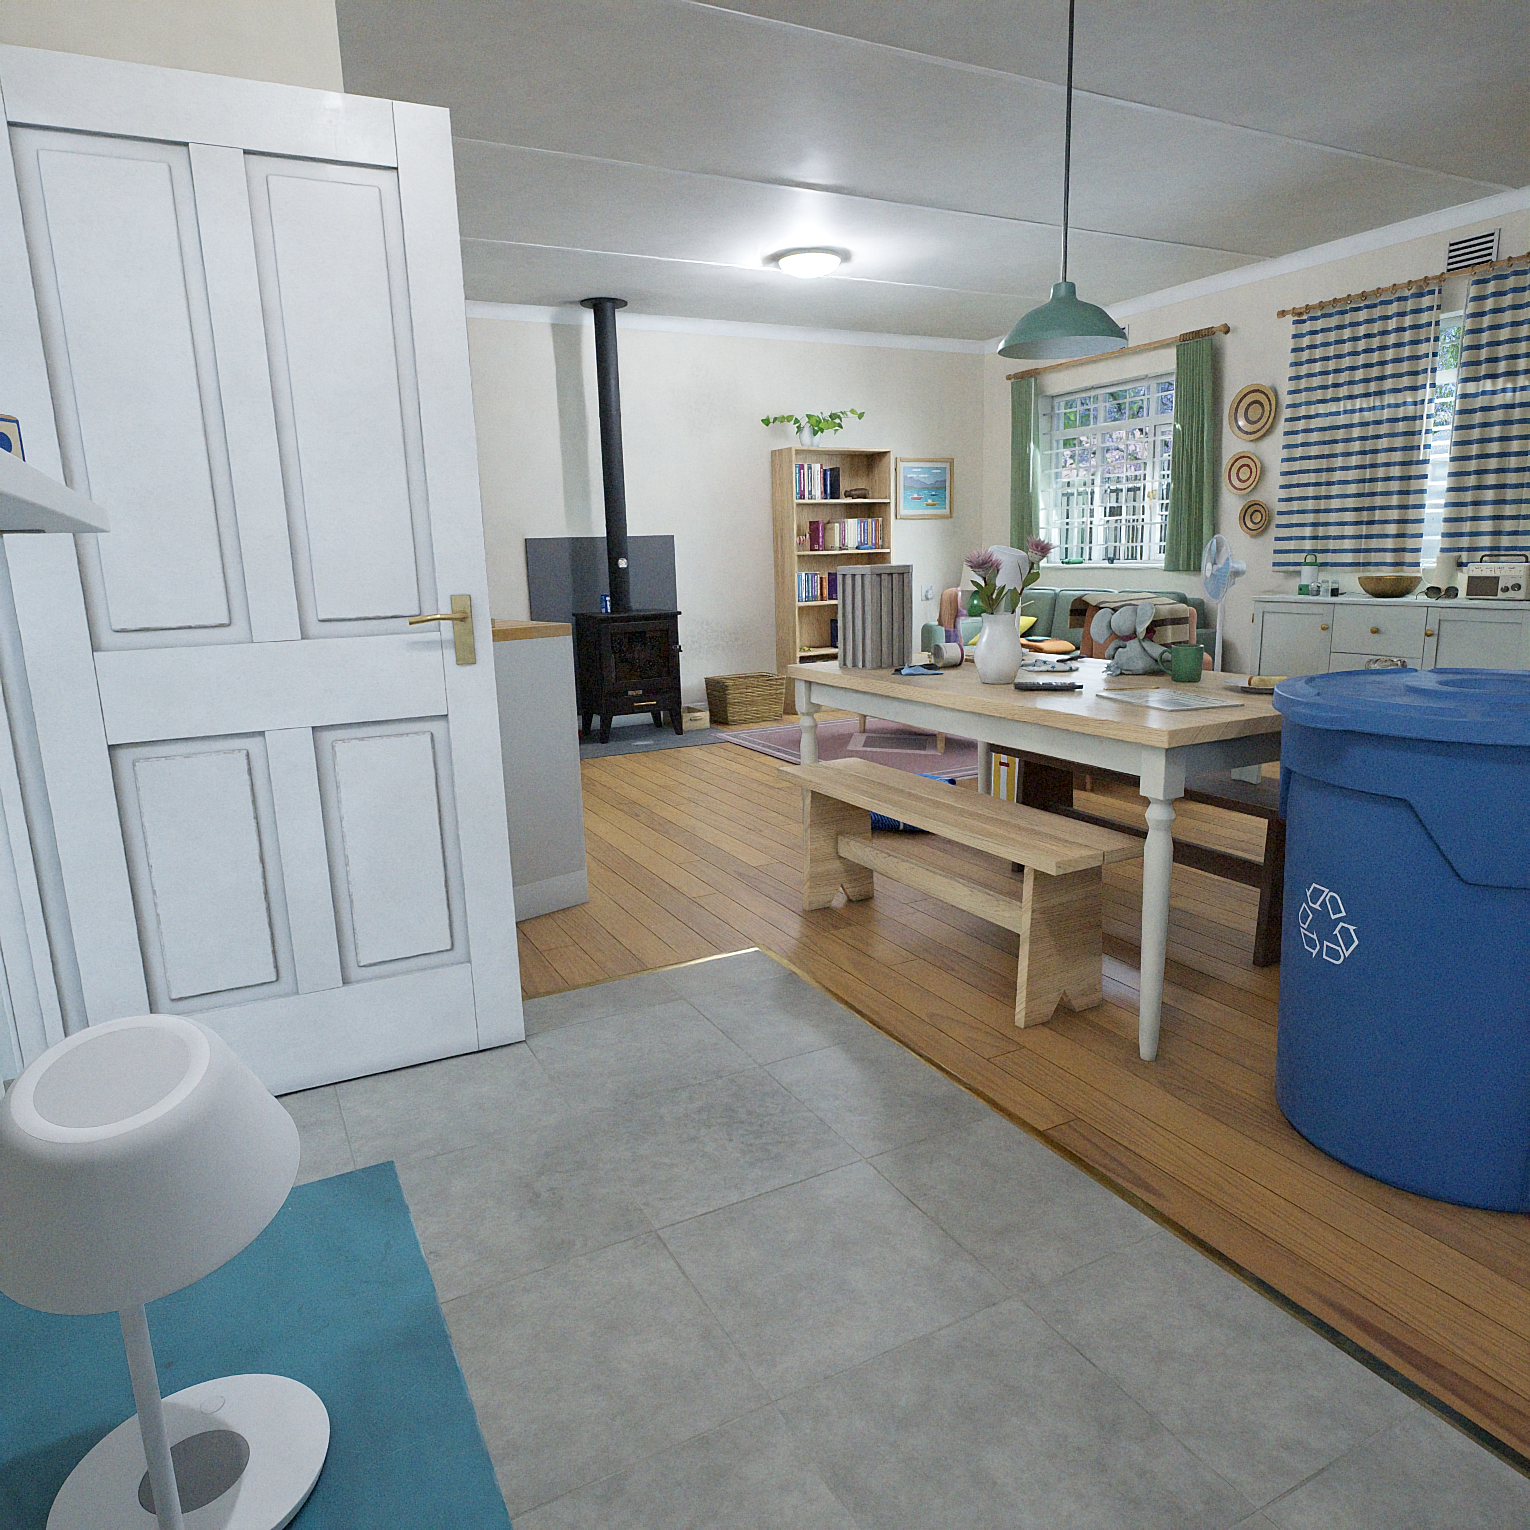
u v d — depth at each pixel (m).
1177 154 4.106
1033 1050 2.419
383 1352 0.930
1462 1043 1.751
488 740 2.360
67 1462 0.825
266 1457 0.804
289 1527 0.764
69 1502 0.771
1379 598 5.153
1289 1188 1.882
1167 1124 2.098
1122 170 4.267
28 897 2.059
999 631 2.867
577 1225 1.836
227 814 2.162
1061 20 3.020
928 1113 2.165
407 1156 2.064
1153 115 3.719
